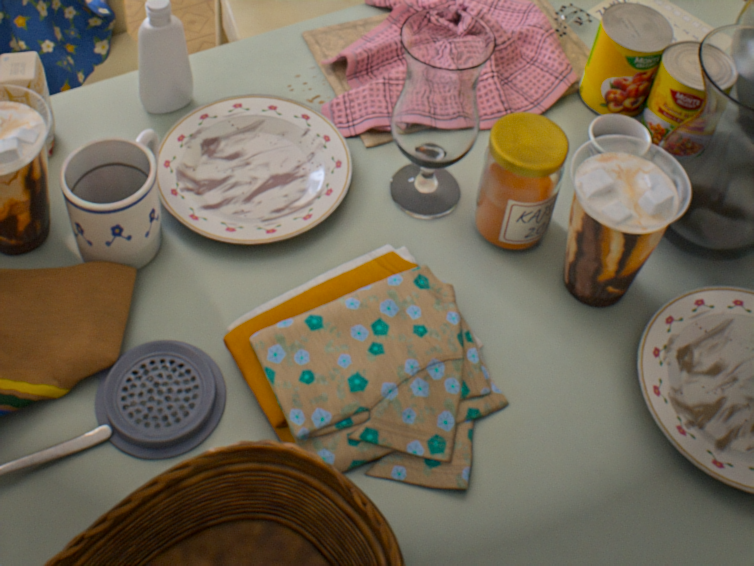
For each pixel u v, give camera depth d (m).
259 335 0.704
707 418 0.690
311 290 0.749
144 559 0.584
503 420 0.691
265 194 0.856
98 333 0.709
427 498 0.640
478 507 0.635
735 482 0.634
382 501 0.636
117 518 0.561
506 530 0.622
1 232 0.759
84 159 0.777
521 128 0.789
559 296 0.786
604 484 0.651
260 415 0.686
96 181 0.800
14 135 0.739
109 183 0.809
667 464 0.664
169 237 0.816
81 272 0.760
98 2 1.457
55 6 1.408
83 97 0.953
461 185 0.884
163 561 0.588
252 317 0.732
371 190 0.873
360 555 0.570
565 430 0.686
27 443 0.654
